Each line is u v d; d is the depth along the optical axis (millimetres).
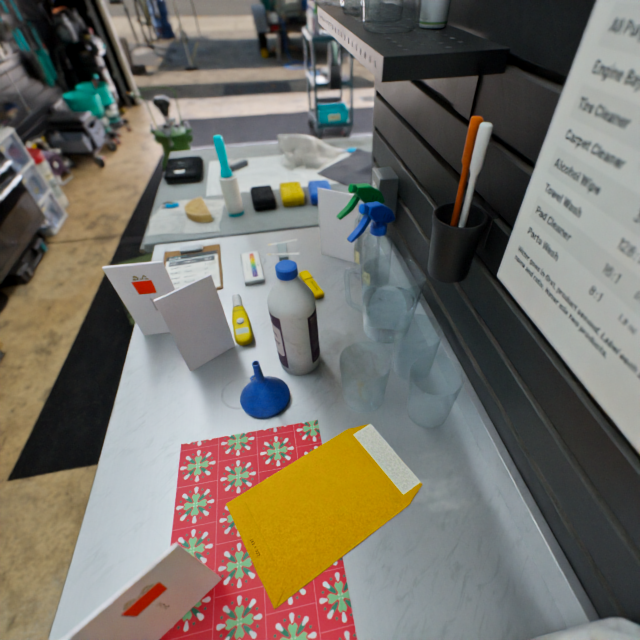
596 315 348
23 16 3703
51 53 4114
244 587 489
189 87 5716
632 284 307
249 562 509
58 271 2507
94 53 4203
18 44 3480
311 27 3529
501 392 552
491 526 538
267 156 1549
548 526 487
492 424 590
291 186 1272
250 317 848
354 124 4506
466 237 497
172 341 798
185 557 384
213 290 679
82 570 507
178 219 1195
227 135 4278
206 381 724
